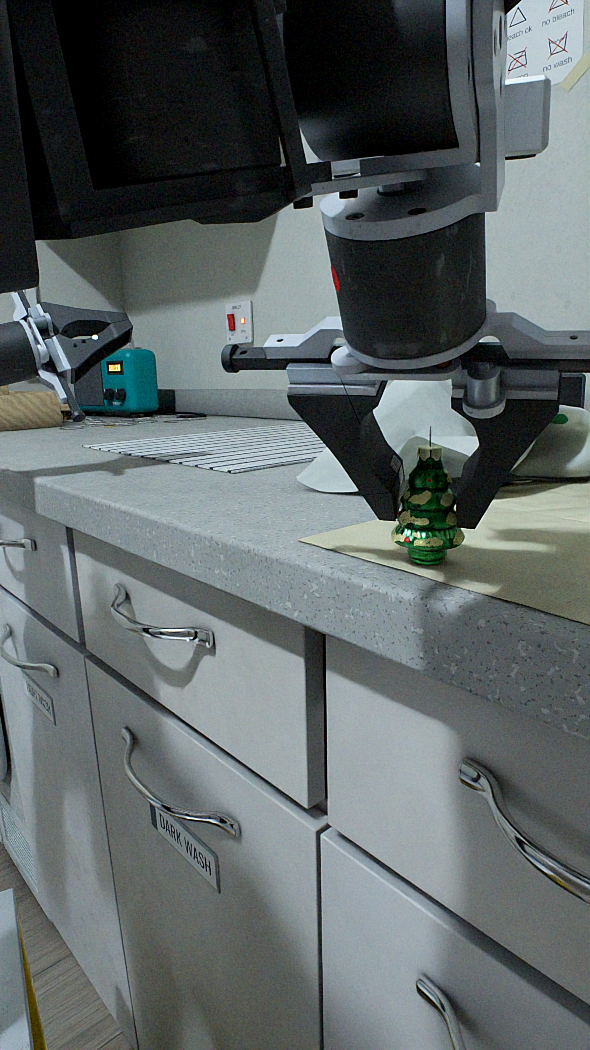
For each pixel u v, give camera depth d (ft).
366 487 1.001
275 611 1.175
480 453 0.881
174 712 1.736
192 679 1.621
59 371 1.925
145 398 4.729
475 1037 1.080
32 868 3.847
